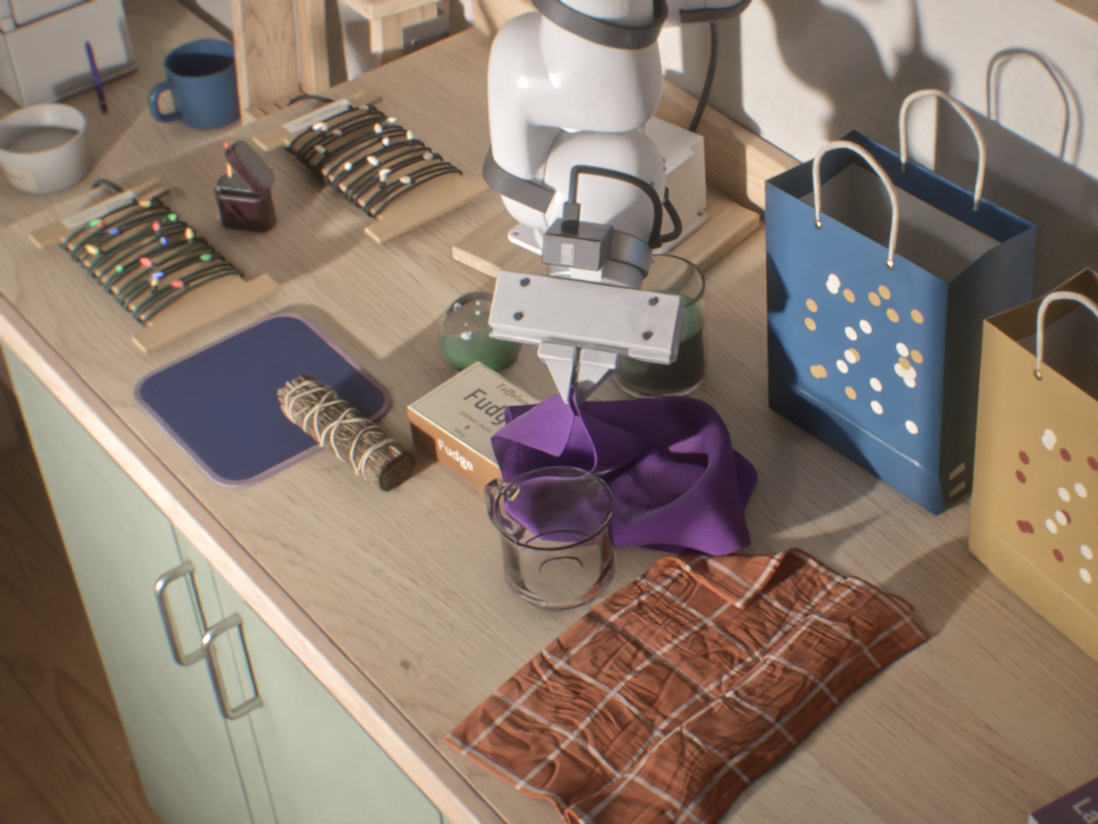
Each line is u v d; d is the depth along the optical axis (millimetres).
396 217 1885
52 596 2830
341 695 1506
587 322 1550
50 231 1886
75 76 2603
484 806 1399
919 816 1380
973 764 1412
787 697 1443
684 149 1823
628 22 1467
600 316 1550
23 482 3006
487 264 1835
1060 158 1568
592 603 1538
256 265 1867
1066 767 1407
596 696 1468
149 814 2543
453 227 1901
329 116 2014
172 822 2335
